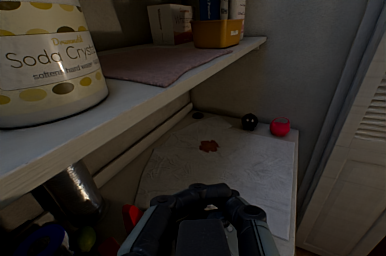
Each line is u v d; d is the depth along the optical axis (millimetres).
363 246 1003
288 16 756
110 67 327
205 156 796
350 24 681
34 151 117
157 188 652
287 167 717
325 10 695
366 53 657
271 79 909
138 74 268
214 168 729
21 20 119
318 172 974
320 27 726
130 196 631
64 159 126
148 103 193
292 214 550
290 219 536
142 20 719
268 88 938
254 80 951
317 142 935
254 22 823
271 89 933
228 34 498
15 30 118
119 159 728
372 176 793
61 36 139
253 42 629
